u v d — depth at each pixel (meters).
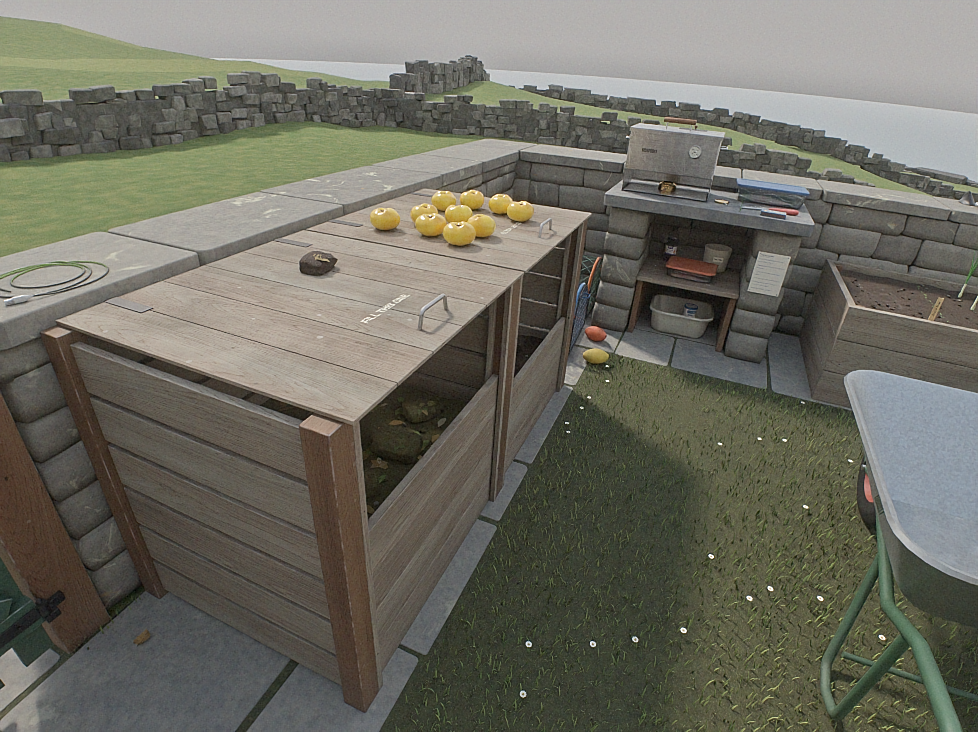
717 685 1.303
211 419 0.951
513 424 1.902
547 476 1.966
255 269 1.369
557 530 1.738
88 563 1.289
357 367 0.963
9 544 1.085
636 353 2.858
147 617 1.376
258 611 1.234
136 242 1.430
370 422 1.610
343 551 0.931
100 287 1.155
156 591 1.407
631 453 2.109
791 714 1.242
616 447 2.108
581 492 1.889
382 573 1.154
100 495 1.282
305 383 0.907
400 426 1.607
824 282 2.846
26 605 1.111
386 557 1.154
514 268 1.474
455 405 1.712
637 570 1.610
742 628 1.447
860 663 1.244
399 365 0.977
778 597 1.541
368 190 2.116
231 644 1.330
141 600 1.418
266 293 1.236
